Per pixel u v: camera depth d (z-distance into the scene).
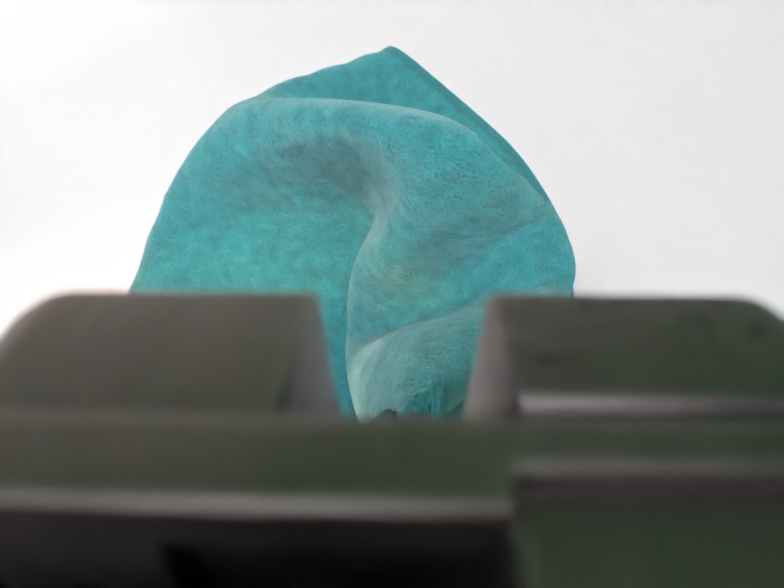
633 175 0.281
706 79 0.283
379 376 0.174
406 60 0.259
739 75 0.284
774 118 0.288
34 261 0.253
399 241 0.209
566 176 0.277
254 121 0.213
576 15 0.274
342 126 0.191
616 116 0.278
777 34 0.286
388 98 0.262
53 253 0.253
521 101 0.273
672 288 0.286
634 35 0.277
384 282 0.226
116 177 0.255
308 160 0.219
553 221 0.206
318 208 0.251
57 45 0.249
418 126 0.178
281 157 0.220
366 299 0.238
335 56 0.263
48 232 0.253
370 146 0.190
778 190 0.290
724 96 0.284
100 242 0.255
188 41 0.255
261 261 0.259
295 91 0.252
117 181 0.255
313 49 0.261
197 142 0.235
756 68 0.285
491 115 0.272
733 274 0.289
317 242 0.260
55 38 0.249
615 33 0.276
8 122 0.249
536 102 0.274
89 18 0.250
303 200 0.247
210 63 0.257
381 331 0.238
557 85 0.274
